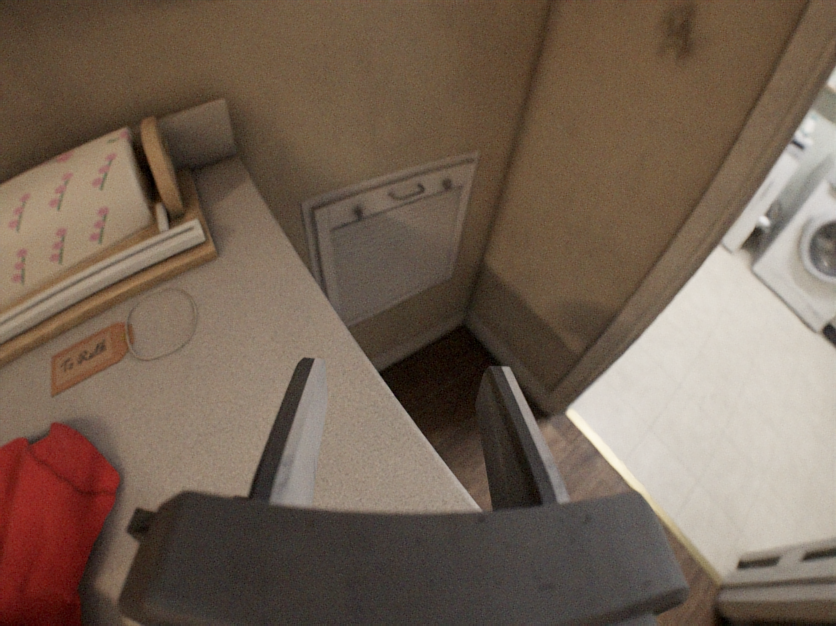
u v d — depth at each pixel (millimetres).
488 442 107
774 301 1756
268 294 279
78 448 163
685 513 948
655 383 1298
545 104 707
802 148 1314
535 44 622
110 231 273
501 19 534
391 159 645
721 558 826
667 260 614
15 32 172
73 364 211
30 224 217
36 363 205
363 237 740
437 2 450
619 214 683
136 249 263
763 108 348
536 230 910
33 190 215
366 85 501
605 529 53
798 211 1507
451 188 836
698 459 1081
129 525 51
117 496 162
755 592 621
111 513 155
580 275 847
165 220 288
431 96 589
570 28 560
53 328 218
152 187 350
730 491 988
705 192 494
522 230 953
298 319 267
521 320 1123
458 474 1037
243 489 183
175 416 205
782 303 1757
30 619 92
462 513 56
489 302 1230
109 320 244
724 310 1631
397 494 193
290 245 319
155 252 264
